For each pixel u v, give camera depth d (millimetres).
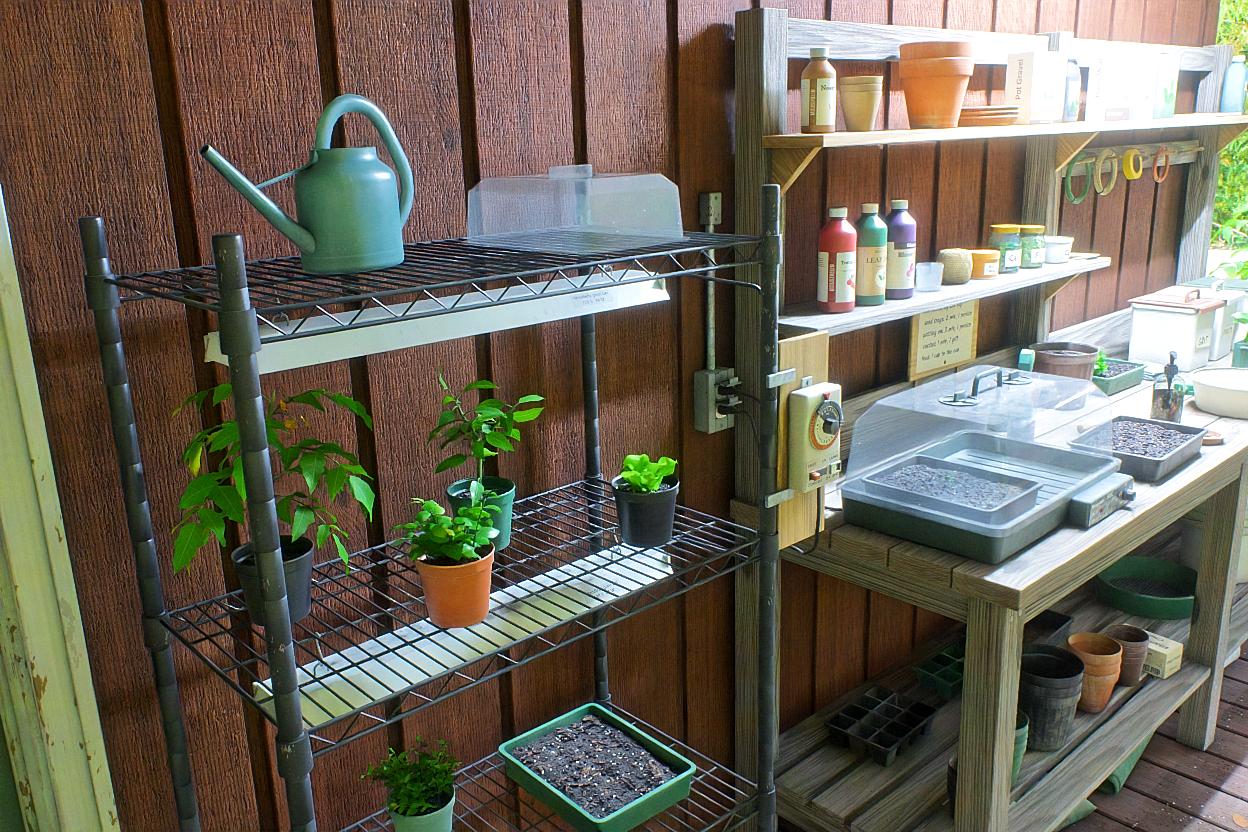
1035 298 2764
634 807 1549
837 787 2195
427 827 1495
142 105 1262
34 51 1176
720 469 2128
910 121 2156
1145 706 2458
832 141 1813
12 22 1157
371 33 1446
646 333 1915
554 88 1674
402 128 1504
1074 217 3010
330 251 1163
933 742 2342
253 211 1378
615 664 2019
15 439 1213
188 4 1277
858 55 2093
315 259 1166
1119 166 3046
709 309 1992
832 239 1982
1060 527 1926
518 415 1481
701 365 2032
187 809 1408
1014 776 2165
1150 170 3314
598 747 1712
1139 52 2964
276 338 969
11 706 1361
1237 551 2561
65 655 1295
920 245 2485
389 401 1570
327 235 1158
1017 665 1793
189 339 1352
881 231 2049
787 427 1518
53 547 1254
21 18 1162
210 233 1345
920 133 1992
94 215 1248
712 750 2281
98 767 1339
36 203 1204
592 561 1607
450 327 1276
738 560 2169
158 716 1413
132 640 1370
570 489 1854
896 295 2150
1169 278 3582
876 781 2211
